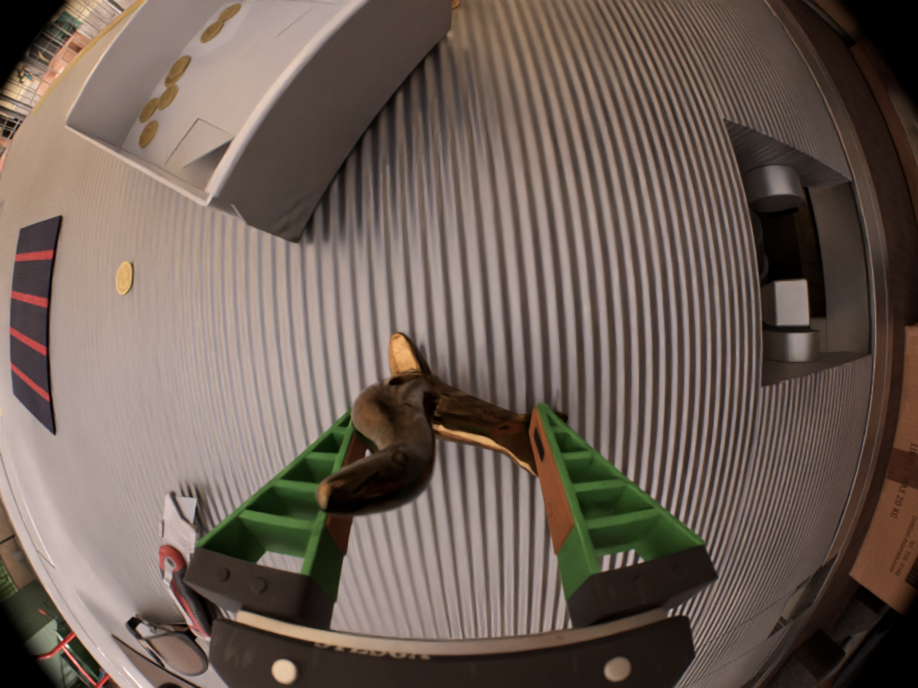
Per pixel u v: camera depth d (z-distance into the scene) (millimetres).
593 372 145
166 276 142
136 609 170
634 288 142
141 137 130
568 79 133
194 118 119
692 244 140
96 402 149
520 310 143
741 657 173
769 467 150
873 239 133
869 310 166
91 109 85
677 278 141
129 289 142
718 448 149
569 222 140
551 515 101
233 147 75
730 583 159
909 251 131
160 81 125
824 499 154
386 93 125
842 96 117
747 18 117
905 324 140
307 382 146
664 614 58
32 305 139
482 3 128
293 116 86
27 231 132
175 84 125
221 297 143
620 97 133
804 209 942
